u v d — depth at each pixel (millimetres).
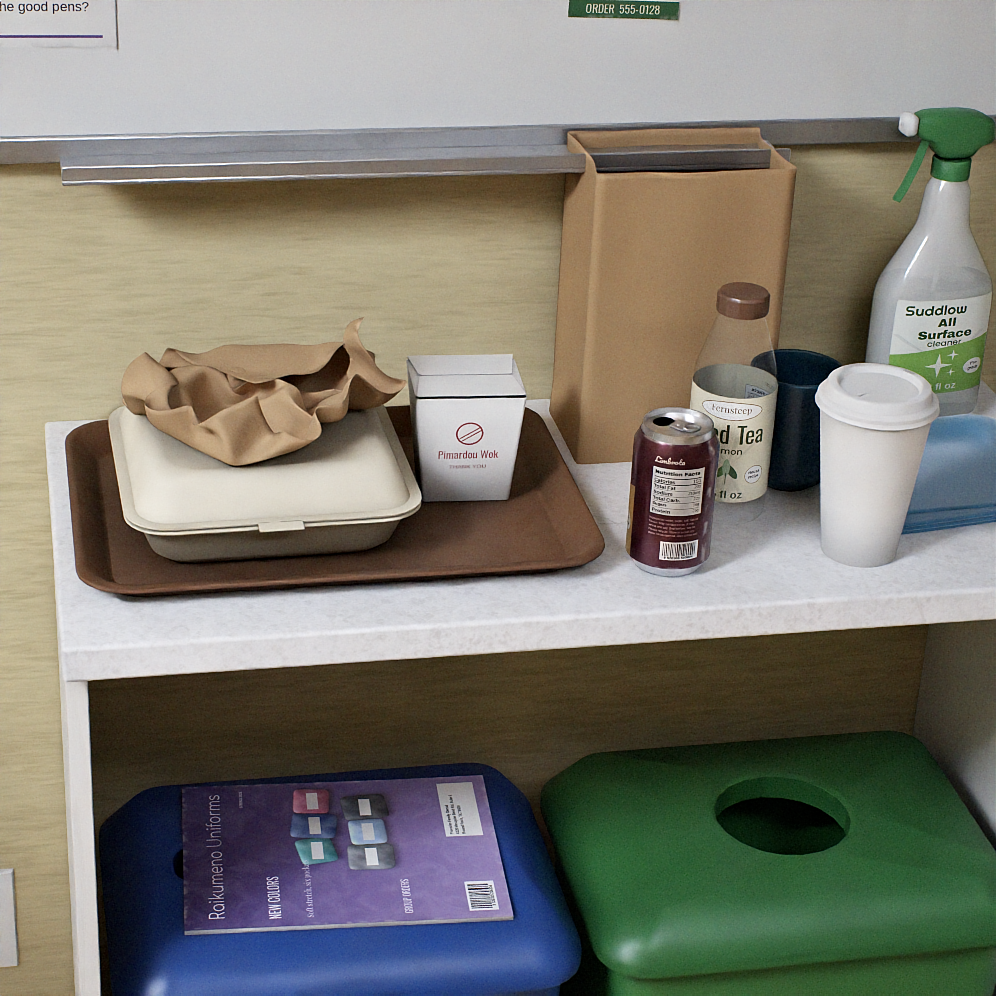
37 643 2120
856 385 1809
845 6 1980
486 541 1849
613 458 1992
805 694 2320
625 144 1980
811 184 2066
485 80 1945
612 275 1916
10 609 2099
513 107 1961
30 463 2038
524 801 2166
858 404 1774
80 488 1867
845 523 1827
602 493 1940
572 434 2008
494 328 2068
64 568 1787
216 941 1918
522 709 2260
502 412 1868
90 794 1766
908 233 2107
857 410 1775
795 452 1923
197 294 1997
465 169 1905
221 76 1899
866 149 2061
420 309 2045
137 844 2034
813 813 2294
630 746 2306
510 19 1926
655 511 1785
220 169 1863
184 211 1961
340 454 1796
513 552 1835
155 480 1758
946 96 2037
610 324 1936
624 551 1851
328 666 2194
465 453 1884
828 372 1951
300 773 2242
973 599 1823
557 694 2260
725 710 2309
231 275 1995
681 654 2268
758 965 1997
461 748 2266
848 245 2101
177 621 1723
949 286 2030
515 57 1942
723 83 1989
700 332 1955
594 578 1809
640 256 1913
